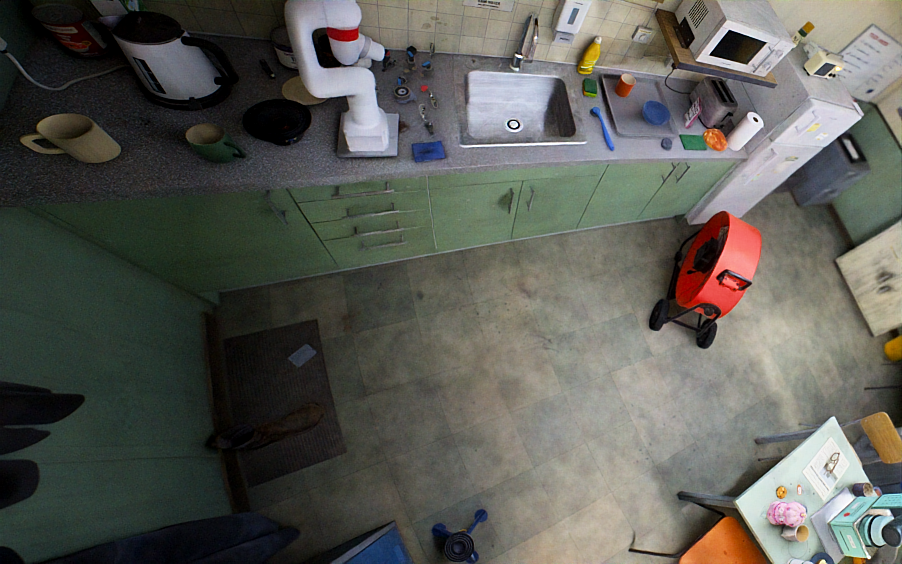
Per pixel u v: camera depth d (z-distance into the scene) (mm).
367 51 714
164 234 408
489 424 1329
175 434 408
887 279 3636
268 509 587
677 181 2040
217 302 646
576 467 1542
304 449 733
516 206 1446
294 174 575
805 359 3080
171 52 323
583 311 1949
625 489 1663
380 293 1152
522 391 1516
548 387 1625
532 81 1359
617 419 1822
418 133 897
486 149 1086
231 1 435
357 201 811
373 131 724
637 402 1953
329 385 875
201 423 492
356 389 950
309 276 928
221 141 418
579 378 1770
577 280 1996
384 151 784
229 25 463
